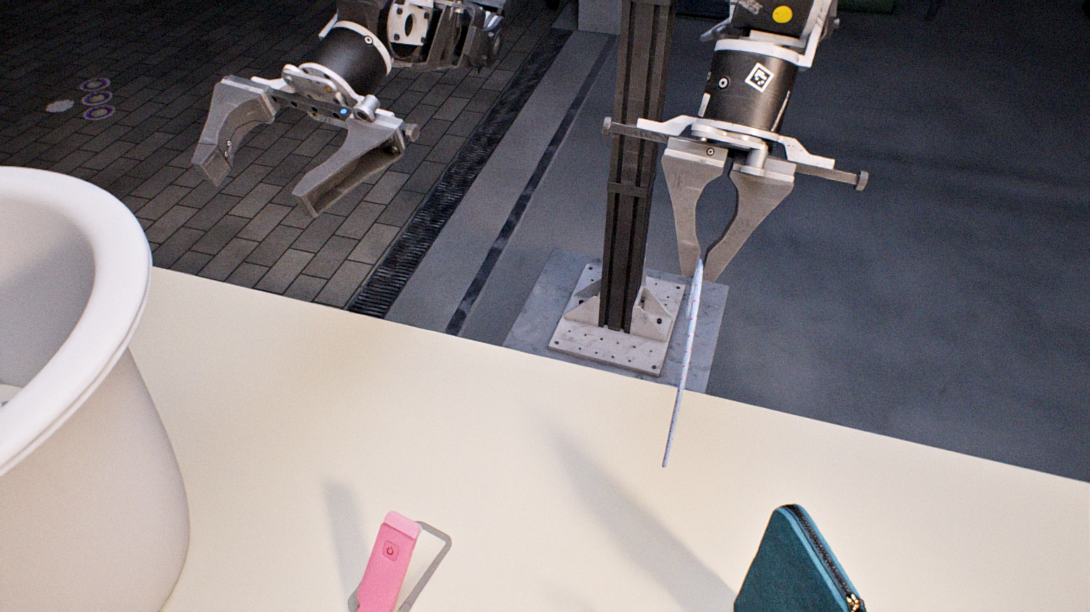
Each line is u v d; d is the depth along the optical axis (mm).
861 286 2075
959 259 2164
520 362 873
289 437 792
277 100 562
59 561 497
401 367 868
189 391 841
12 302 634
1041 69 3129
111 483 524
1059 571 673
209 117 539
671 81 3059
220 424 805
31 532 466
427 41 657
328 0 3784
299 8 3702
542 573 674
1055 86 3008
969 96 2945
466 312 2000
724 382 1806
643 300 1254
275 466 764
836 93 2970
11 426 392
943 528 706
